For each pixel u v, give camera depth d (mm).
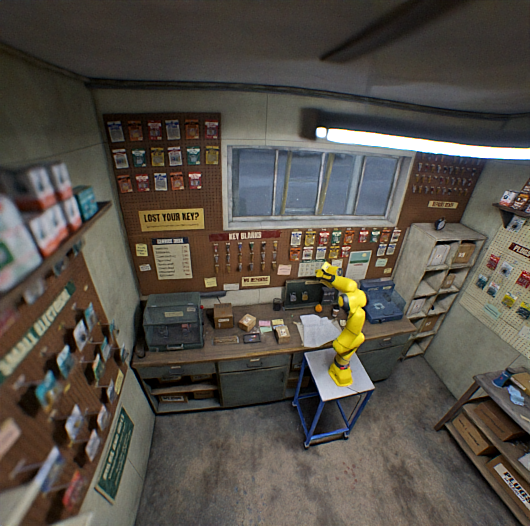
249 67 993
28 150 925
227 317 2177
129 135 1561
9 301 552
